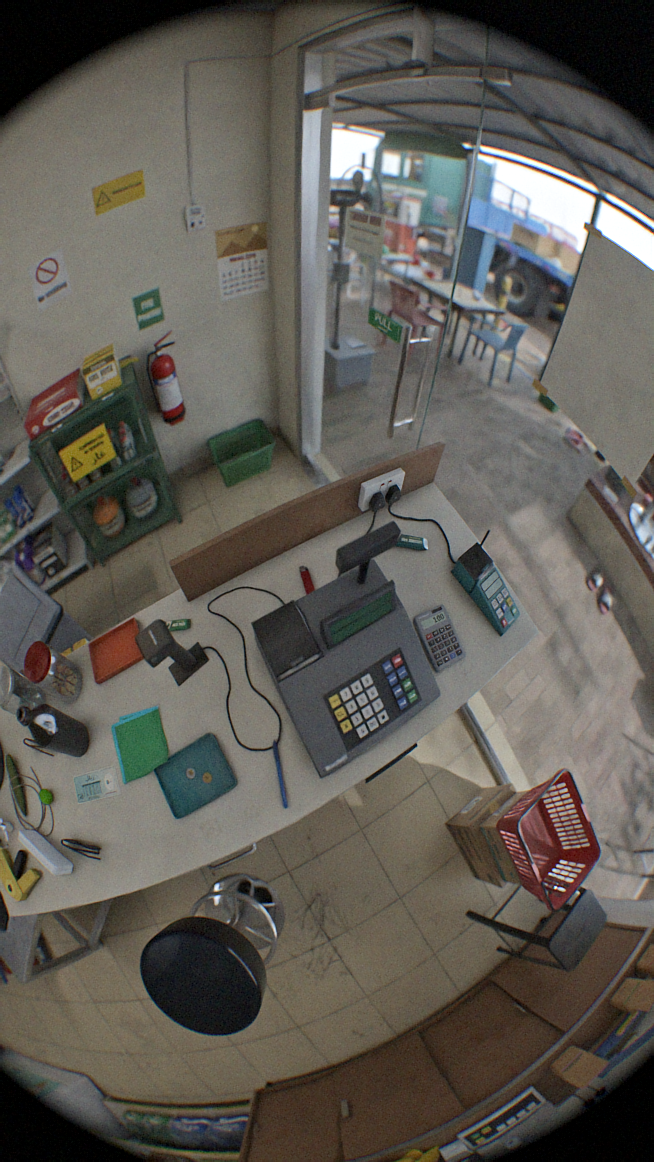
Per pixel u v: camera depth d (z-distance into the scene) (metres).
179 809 0.688
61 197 0.552
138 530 2.063
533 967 0.803
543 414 3.073
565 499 2.476
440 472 2.476
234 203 1.090
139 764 0.725
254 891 1.295
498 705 1.727
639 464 0.503
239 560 0.918
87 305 1.111
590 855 0.782
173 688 0.821
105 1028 0.690
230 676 0.843
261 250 1.393
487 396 3.073
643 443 0.471
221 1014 0.499
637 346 0.374
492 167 3.676
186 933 0.626
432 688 0.797
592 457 2.842
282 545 0.973
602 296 0.387
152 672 0.836
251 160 0.903
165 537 2.150
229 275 1.436
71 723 0.674
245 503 2.277
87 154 0.442
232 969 0.584
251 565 0.963
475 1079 0.351
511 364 3.108
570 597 2.043
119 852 0.621
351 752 0.735
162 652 0.676
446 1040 0.671
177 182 0.848
